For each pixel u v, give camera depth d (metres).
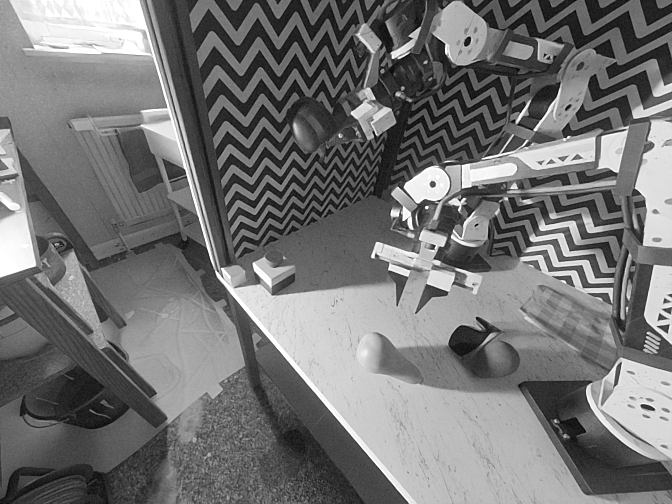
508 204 0.681
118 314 1.119
